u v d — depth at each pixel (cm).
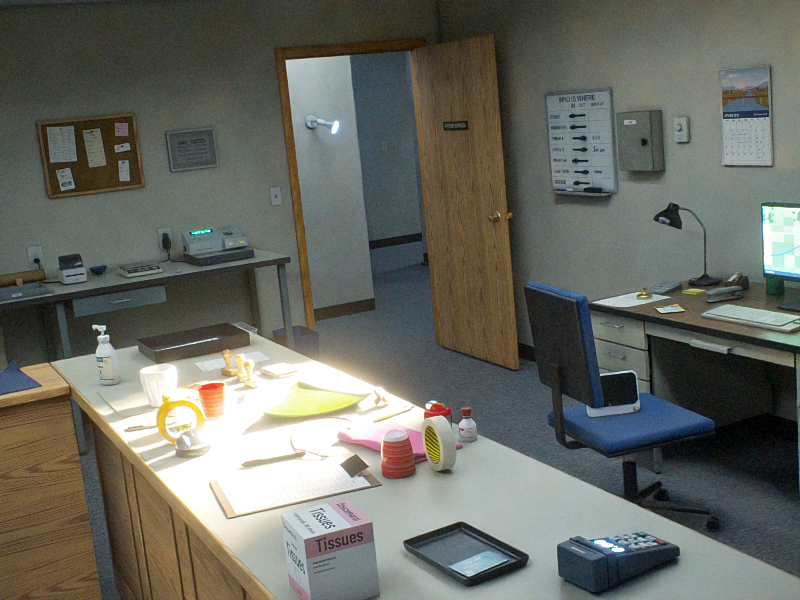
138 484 306.8
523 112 637.0
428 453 223.1
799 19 444.7
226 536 197.0
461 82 652.3
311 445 245.1
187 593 272.4
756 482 444.8
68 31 599.7
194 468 237.0
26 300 543.6
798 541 386.5
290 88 834.9
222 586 238.0
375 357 726.4
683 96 513.7
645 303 465.9
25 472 326.5
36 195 602.7
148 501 297.8
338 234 869.4
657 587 161.3
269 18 652.9
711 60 493.3
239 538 195.4
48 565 333.3
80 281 583.4
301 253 680.4
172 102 631.8
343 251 873.4
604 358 477.2
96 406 298.1
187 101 635.8
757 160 477.4
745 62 475.0
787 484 439.5
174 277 577.8
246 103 652.8
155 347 366.2
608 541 168.9
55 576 334.7
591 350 370.1
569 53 587.4
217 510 210.4
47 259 609.8
